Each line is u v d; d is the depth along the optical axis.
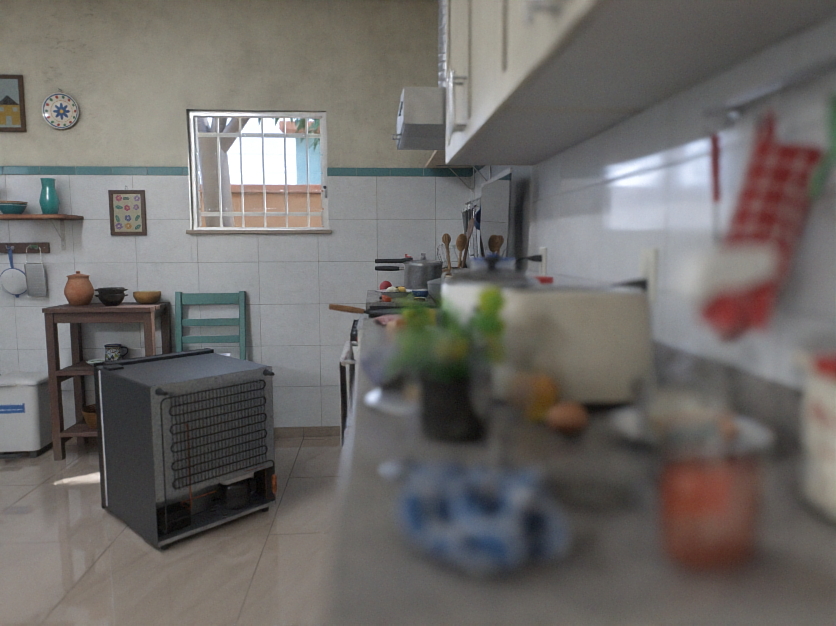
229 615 1.913
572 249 1.771
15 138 3.425
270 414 2.620
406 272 3.325
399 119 2.470
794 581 0.475
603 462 0.737
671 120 1.178
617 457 0.754
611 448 0.788
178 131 3.480
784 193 0.763
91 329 3.555
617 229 1.444
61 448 3.298
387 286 3.293
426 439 0.827
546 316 0.945
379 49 3.508
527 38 1.040
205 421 2.399
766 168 0.774
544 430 0.865
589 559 0.510
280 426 3.690
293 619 1.892
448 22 2.050
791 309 0.844
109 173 3.472
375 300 2.934
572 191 1.768
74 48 3.398
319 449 3.473
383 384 1.050
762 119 0.806
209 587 2.071
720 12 0.747
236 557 2.270
